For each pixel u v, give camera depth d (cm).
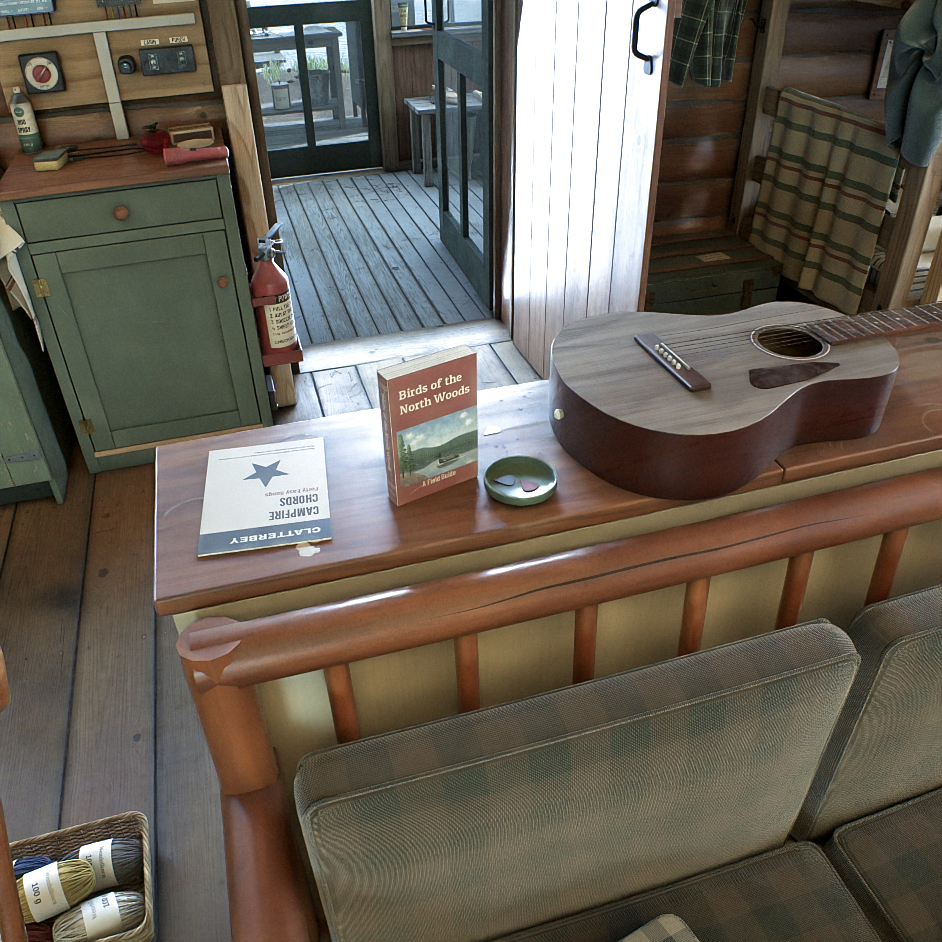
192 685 82.5
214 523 95.5
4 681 59.4
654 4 176.7
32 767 166.3
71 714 177.5
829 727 98.2
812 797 111.3
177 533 94.6
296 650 82.8
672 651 117.4
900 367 123.6
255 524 95.3
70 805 159.2
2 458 223.7
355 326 331.2
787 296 346.6
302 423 113.4
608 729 84.2
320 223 433.6
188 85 235.8
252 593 88.8
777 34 269.9
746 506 104.4
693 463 94.6
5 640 195.3
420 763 80.2
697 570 93.4
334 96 620.3
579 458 104.0
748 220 304.1
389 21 459.0
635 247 208.9
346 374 299.2
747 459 97.3
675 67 268.0
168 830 154.9
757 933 97.4
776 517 96.3
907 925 98.1
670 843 100.3
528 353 299.6
